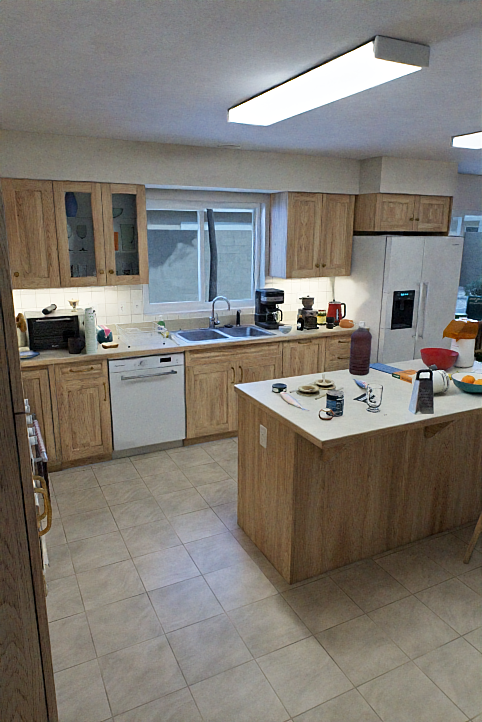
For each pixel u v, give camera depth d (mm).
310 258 4682
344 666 2145
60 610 2447
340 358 4704
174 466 3944
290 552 2584
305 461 2489
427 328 4858
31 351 3658
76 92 2437
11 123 3169
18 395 836
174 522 3190
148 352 3846
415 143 3776
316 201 4568
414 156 4432
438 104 2612
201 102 2609
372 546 2853
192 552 2895
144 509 3335
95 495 3506
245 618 2406
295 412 2528
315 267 4724
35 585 924
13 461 855
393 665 2152
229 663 2155
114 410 3874
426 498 2970
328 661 2169
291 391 2834
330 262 4788
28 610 928
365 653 2212
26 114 2916
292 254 4581
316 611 2454
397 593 2580
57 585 2618
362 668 2136
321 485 2573
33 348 3697
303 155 4385
